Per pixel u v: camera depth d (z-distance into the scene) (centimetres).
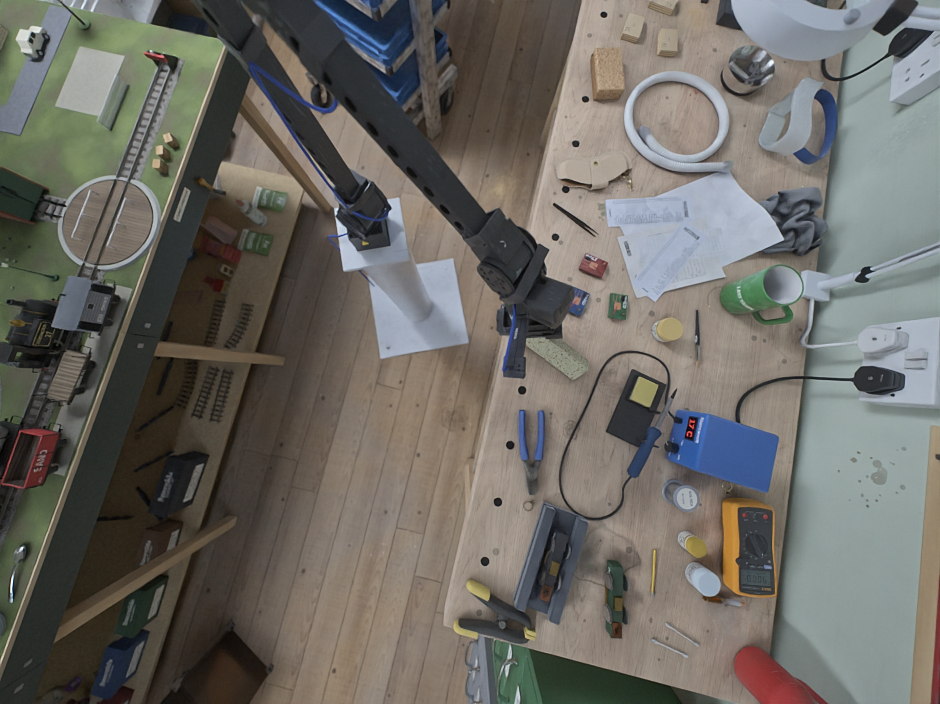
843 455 56.1
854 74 64.5
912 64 56.8
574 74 69.7
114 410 78.4
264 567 142.7
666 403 56.9
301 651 138.9
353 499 145.9
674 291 64.2
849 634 50.0
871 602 48.5
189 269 139.7
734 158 67.4
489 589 57.3
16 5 85.5
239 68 89.9
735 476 52.1
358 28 118.8
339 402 150.8
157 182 79.9
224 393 133.7
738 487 60.0
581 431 61.2
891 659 45.2
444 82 148.3
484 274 41.3
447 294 155.2
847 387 57.9
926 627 34.6
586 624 57.4
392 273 84.8
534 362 62.7
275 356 145.0
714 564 58.5
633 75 69.6
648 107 68.8
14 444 69.1
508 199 161.9
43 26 84.7
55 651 122.9
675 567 58.5
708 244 65.1
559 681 71.9
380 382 151.8
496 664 100.7
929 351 46.3
